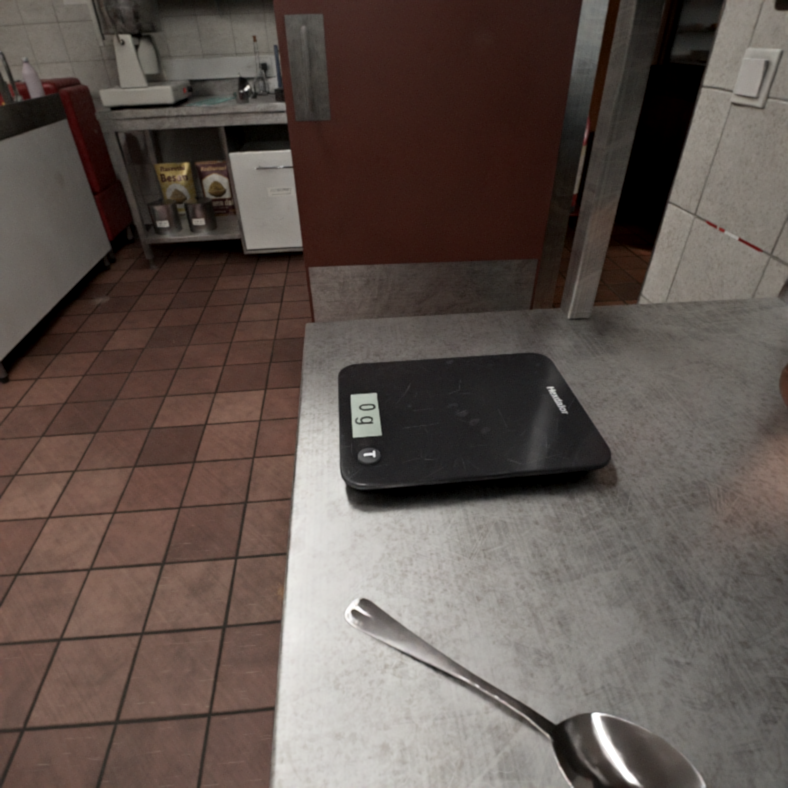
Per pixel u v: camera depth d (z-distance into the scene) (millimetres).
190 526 1483
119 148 2678
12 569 1364
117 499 1571
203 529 1473
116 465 1696
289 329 2449
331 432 446
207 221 3023
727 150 810
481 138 1746
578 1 1516
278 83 2810
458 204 1882
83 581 1334
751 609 303
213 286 2882
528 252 2016
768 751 241
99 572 1356
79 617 1249
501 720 257
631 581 321
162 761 994
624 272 2962
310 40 1538
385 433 416
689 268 932
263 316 2567
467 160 1788
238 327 2474
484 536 352
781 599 307
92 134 2923
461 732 253
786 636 288
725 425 445
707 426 444
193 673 1137
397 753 246
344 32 1532
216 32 2908
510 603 311
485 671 278
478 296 2122
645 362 530
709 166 856
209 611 1263
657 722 254
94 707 1076
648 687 268
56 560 1387
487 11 1520
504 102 1680
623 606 307
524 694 267
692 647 285
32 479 1645
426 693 269
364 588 321
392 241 1954
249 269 3077
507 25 1546
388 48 1565
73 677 1128
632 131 483
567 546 344
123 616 1253
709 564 330
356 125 1696
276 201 2912
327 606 311
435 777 237
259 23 2904
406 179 1815
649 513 366
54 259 2468
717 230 851
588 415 459
